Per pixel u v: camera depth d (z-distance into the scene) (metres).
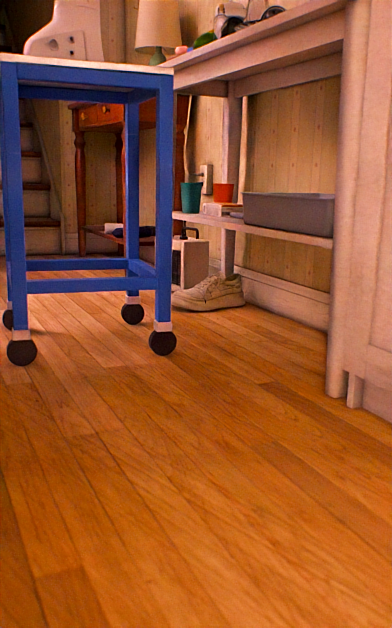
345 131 1.202
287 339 1.784
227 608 0.667
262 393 1.333
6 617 0.648
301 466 0.999
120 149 3.373
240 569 0.734
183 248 2.311
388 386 1.120
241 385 1.381
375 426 1.170
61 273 2.847
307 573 0.729
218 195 2.100
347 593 0.696
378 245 1.123
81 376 1.416
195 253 2.343
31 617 0.648
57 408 1.221
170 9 2.498
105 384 1.367
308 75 1.742
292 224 1.440
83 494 0.898
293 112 1.958
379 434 1.133
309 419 1.195
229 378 1.427
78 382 1.375
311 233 1.376
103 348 1.646
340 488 0.931
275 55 1.434
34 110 3.971
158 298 1.547
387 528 0.827
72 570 0.725
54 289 1.459
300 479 0.956
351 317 1.203
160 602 0.675
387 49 1.059
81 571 0.724
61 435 1.098
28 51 1.458
